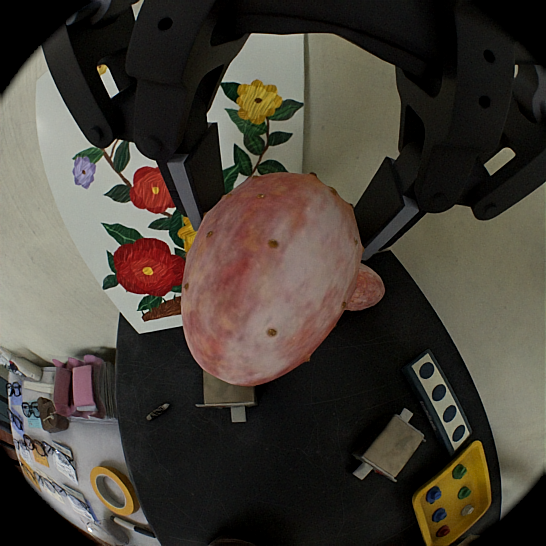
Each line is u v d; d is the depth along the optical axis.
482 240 0.150
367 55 0.092
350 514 0.086
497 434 0.094
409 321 0.228
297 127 0.120
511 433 0.071
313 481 0.117
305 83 0.110
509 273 0.120
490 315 0.147
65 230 0.120
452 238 0.191
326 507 0.095
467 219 0.164
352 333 0.220
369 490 0.103
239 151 0.121
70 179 0.082
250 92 0.096
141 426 0.136
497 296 0.137
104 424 0.212
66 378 0.192
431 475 0.098
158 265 0.157
